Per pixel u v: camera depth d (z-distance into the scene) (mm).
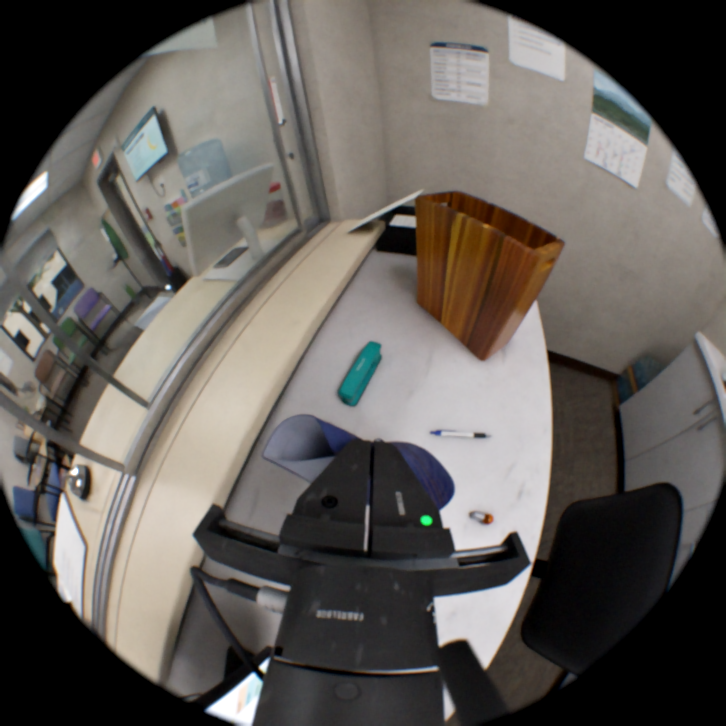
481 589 67
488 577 61
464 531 340
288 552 71
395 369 558
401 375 546
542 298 1011
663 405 522
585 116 224
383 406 507
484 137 534
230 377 331
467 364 543
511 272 328
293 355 349
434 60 311
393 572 55
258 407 298
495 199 738
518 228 372
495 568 62
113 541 160
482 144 563
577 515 332
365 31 216
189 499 225
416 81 417
